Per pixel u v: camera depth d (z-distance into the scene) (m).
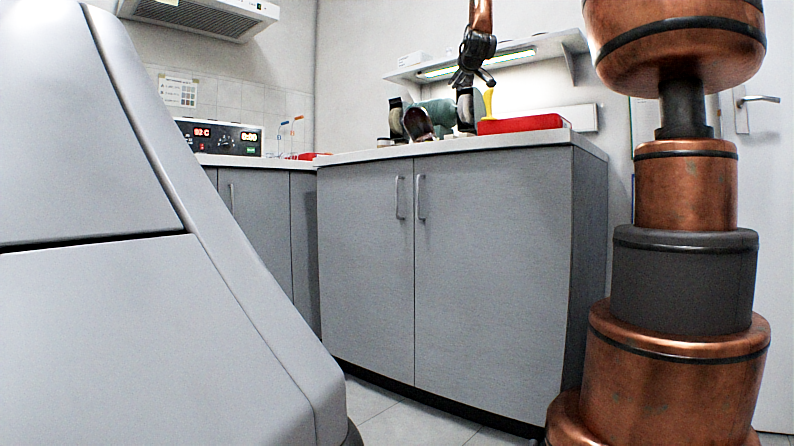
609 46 0.633
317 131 2.368
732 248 0.512
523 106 1.505
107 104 0.133
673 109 0.628
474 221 1.067
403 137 1.577
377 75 2.018
